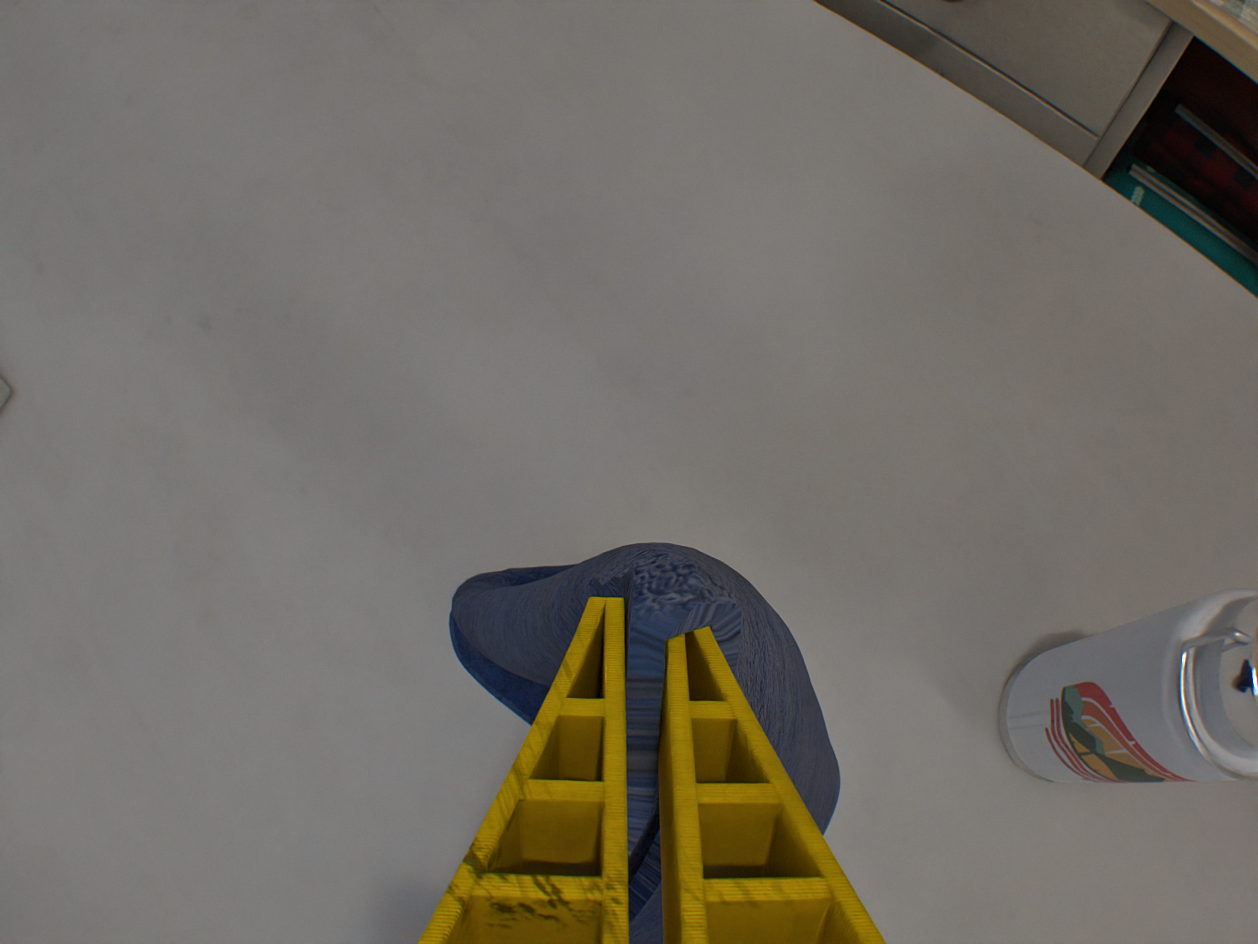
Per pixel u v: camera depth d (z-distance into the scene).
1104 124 0.764
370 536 0.584
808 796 0.283
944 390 0.602
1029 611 0.565
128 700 0.560
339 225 0.639
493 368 0.610
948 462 0.590
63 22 0.701
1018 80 0.792
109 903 0.527
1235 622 0.323
